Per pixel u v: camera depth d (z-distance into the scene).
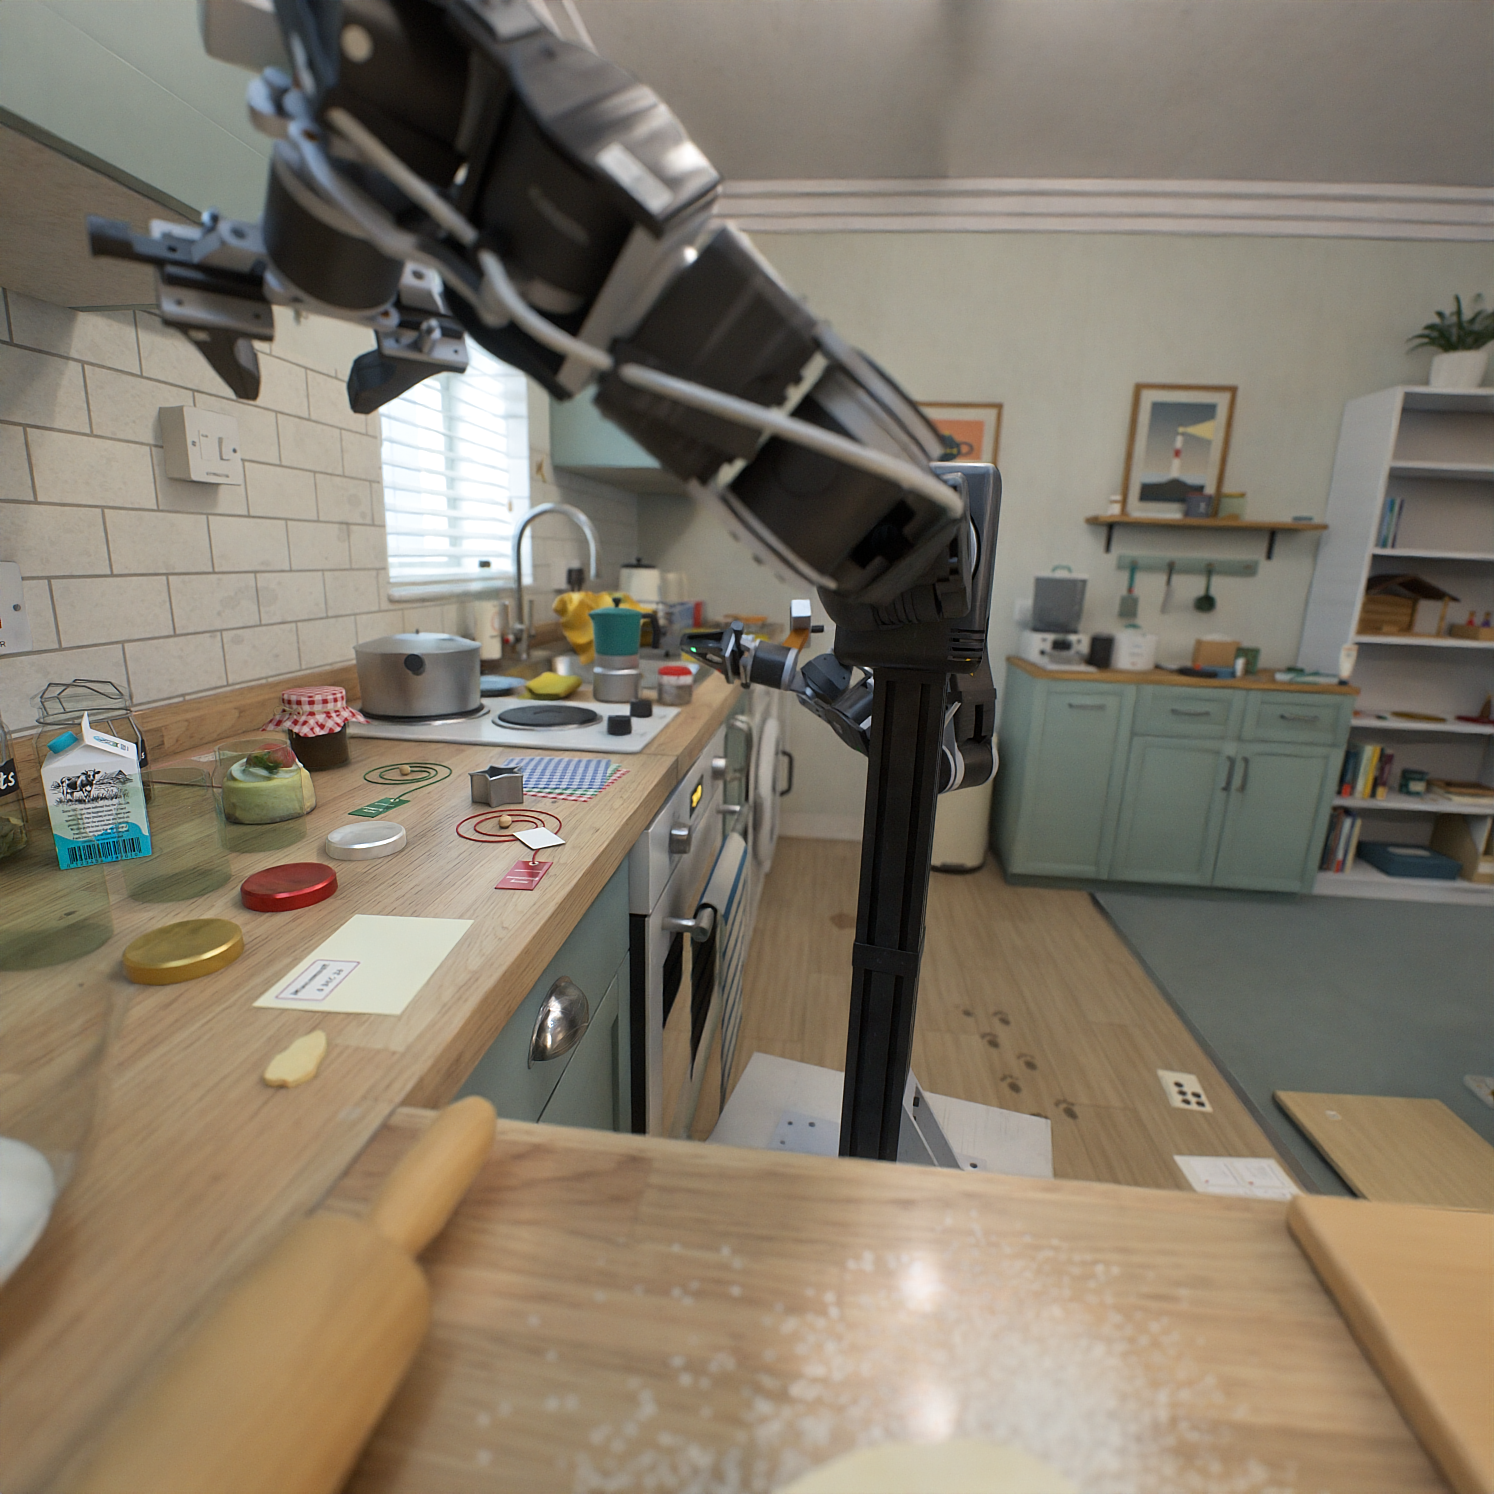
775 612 3.118
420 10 0.240
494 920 0.536
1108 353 2.757
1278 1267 0.281
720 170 2.610
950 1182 0.319
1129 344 2.742
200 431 0.907
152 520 0.890
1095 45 1.883
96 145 0.461
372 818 0.728
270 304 0.337
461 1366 0.238
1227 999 2.132
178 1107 0.344
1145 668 2.712
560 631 2.252
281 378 1.083
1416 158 2.291
